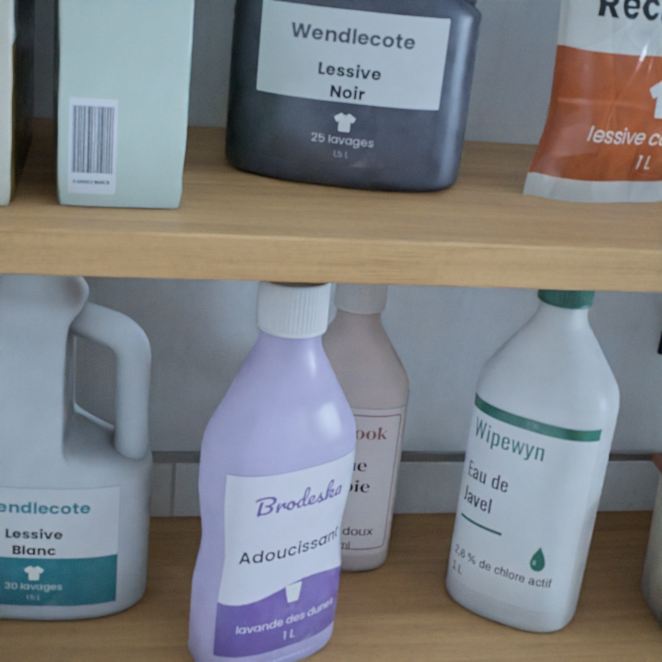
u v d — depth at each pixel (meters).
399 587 0.914
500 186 0.783
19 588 0.817
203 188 0.711
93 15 0.615
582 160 0.754
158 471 0.957
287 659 0.808
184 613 0.858
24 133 0.701
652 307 0.986
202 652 0.792
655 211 0.764
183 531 0.956
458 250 0.664
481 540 0.866
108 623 0.839
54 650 0.806
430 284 0.669
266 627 0.786
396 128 0.723
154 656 0.811
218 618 0.775
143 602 0.865
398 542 0.973
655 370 1.011
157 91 0.638
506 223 0.707
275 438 0.735
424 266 0.664
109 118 0.638
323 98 0.717
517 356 0.823
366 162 0.730
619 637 0.883
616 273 0.688
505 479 0.841
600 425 0.813
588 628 0.890
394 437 0.885
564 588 0.861
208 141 0.816
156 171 0.655
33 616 0.828
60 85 0.627
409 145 0.728
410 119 0.722
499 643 0.862
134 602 0.852
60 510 0.798
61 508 0.797
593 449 0.818
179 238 0.631
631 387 1.013
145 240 0.628
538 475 0.828
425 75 0.713
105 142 0.642
